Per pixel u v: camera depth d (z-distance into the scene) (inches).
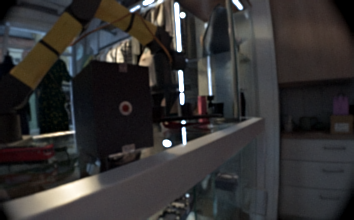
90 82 8.72
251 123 20.19
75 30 15.59
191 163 9.46
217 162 12.30
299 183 44.95
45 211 3.95
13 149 7.43
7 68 70.96
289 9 39.24
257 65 44.93
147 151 49.75
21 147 7.64
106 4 17.29
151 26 20.77
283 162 47.27
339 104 40.04
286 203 47.05
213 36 35.20
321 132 44.33
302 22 37.95
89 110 9.21
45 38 14.21
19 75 12.79
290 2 38.86
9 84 12.39
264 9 42.47
